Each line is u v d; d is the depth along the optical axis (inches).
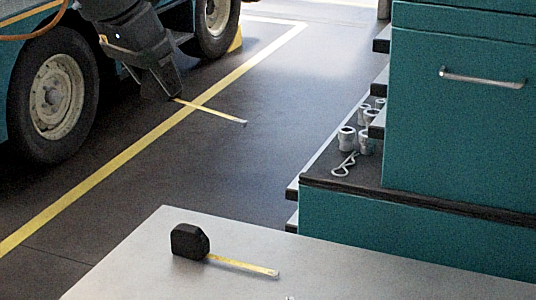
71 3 124.37
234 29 189.58
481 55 41.98
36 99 124.52
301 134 144.78
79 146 135.98
